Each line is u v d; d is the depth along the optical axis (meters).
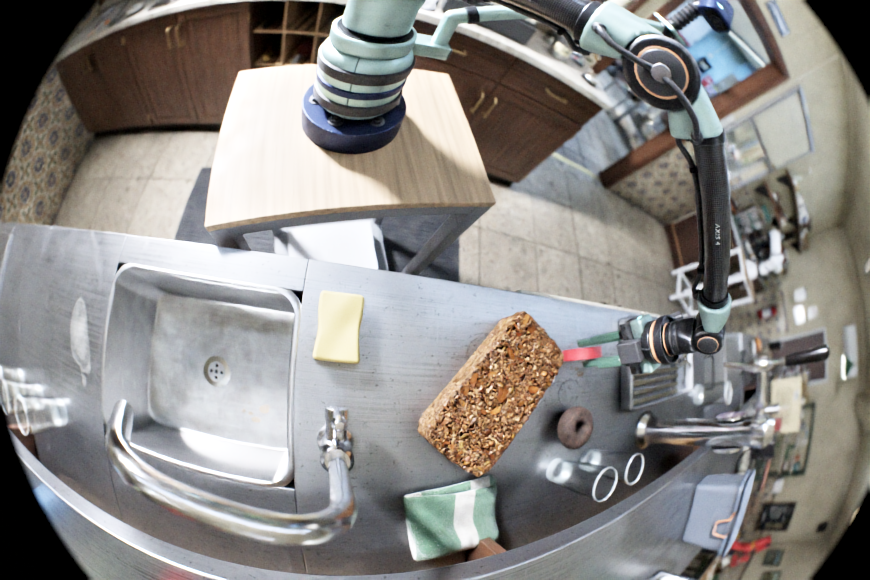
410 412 0.390
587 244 2.010
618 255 2.165
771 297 2.818
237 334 0.441
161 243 0.284
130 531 0.075
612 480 0.511
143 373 0.312
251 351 0.446
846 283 1.244
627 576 0.264
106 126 0.618
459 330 0.449
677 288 2.380
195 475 0.236
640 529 0.293
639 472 0.555
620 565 0.263
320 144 0.384
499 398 0.382
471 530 0.342
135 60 0.392
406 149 0.451
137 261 0.259
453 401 0.357
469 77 0.984
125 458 0.060
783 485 1.563
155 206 0.910
